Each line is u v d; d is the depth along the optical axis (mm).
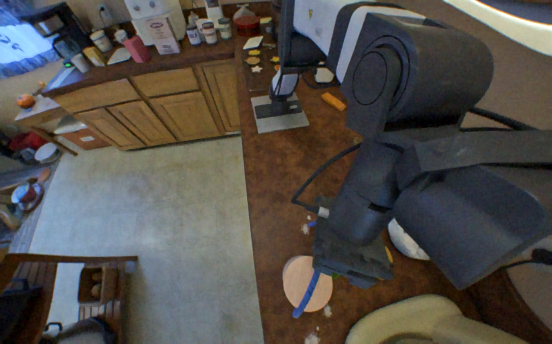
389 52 77
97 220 1286
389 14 90
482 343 196
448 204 70
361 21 96
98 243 1191
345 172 520
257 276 381
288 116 629
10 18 748
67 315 895
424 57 66
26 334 446
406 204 89
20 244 1106
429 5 375
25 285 479
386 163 111
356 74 102
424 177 79
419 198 83
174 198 1401
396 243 389
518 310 245
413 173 78
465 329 235
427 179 78
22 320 464
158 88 1026
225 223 1300
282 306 349
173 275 1108
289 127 602
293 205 468
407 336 282
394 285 363
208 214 1335
